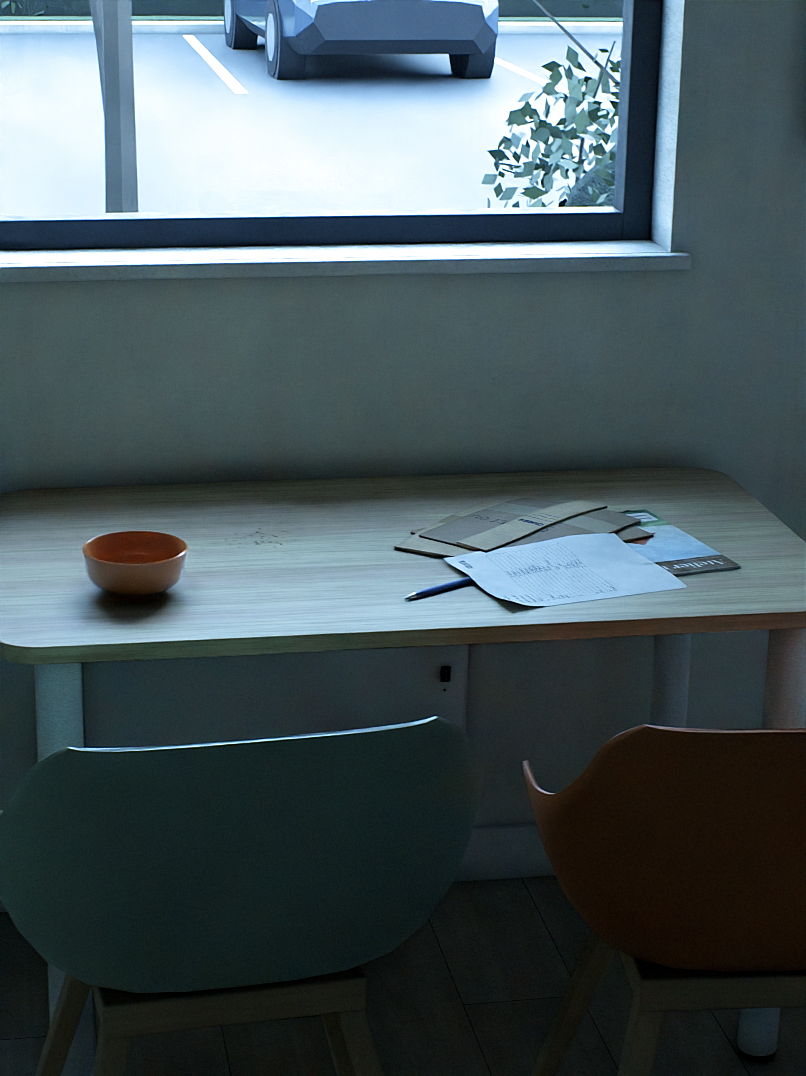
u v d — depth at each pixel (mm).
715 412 3567
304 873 2392
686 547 3145
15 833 2331
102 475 3415
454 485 3442
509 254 3422
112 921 2369
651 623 2873
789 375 3570
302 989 2572
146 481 3431
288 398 3430
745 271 3499
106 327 3342
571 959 3490
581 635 2861
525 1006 3346
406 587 2972
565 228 3537
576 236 3545
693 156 3423
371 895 2436
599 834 2428
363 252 3416
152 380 3381
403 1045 3232
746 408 3575
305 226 3460
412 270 3375
